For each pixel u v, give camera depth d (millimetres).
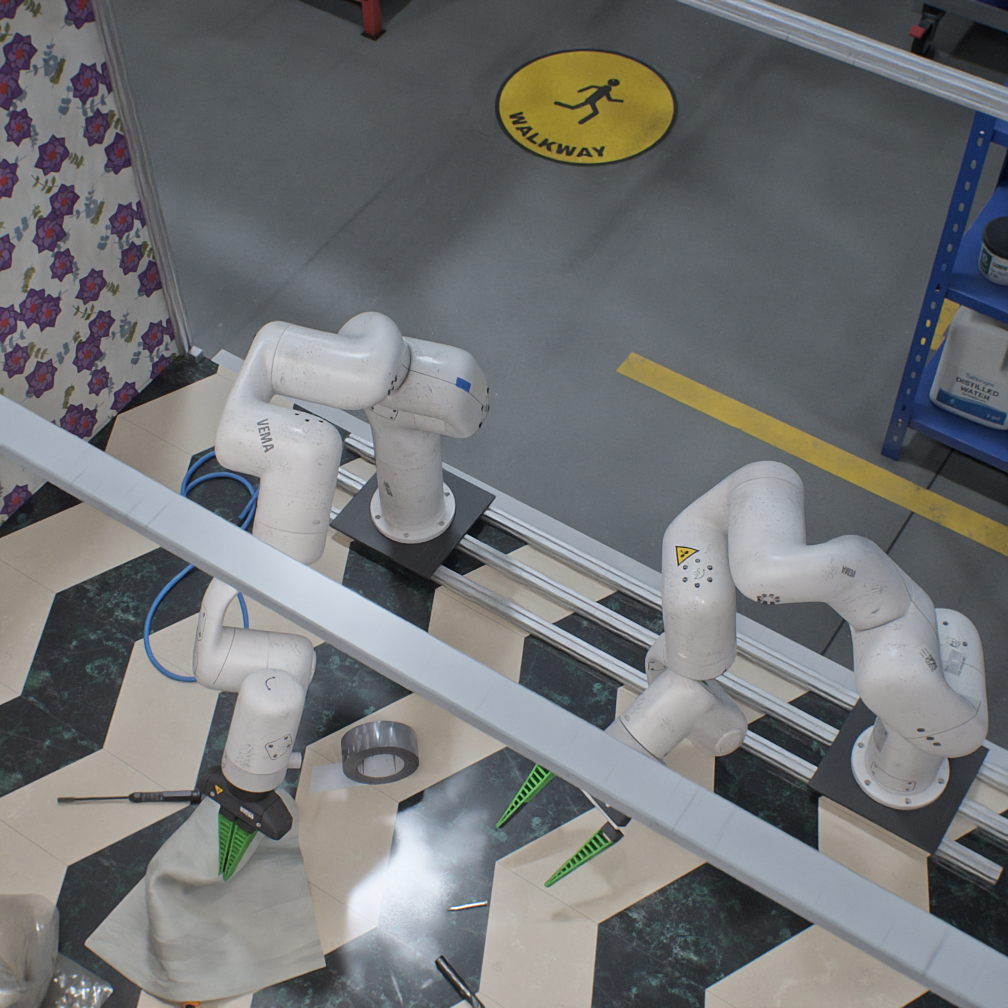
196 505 1126
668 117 4158
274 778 1840
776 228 3896
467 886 2041
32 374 2316
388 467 2235
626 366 3628
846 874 948
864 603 1752
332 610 1070
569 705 2200
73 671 2248
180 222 3947
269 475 1797
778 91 4216
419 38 4382
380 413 2142
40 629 2292
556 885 2040
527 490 3415
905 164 4031
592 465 3454
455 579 2312
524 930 2004
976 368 3213
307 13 4460
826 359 3631
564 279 3802
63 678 2241
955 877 2037
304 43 4377
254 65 4322
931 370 3417
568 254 3854
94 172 2238
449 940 1997
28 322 2258
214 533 1111
